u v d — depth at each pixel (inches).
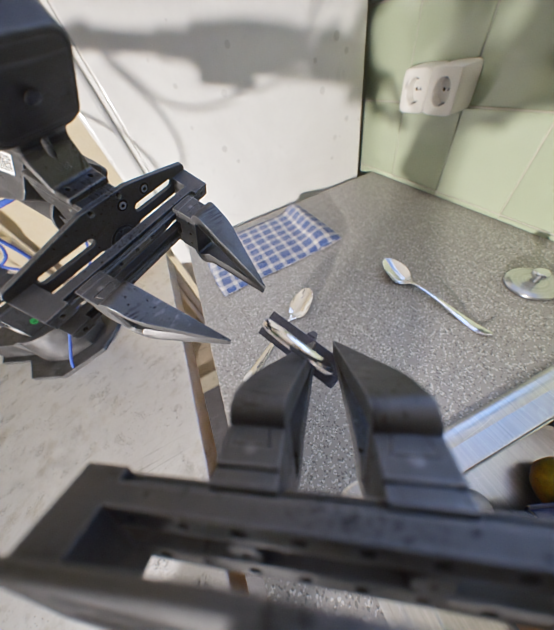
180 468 12.14
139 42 14.84
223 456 2.48
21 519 12.14
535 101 12.99
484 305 12.89
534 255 14.39
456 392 10.41
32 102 3.64
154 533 2.75
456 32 14.84
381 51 19.91
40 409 16.52
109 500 2.27
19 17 2.94
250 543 2.13
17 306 4.63
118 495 2.31
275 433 2.66
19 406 17.10
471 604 2.04
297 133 22.05
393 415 2.47
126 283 5.10
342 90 21.11
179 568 9.68
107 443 13.85
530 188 14.77
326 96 20.93
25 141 4.09
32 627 9.45
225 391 12.78
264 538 2.02
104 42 14.32
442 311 13.20
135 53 15.08
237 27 16.05
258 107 19.52
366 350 12.62
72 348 18.49
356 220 21.00
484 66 14.31
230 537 2.13
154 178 6.32
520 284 12.94
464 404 10.05
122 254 5.75
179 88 16.94
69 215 5.52
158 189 21.05
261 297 17.05
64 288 5.00
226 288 18.14
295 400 3.26
